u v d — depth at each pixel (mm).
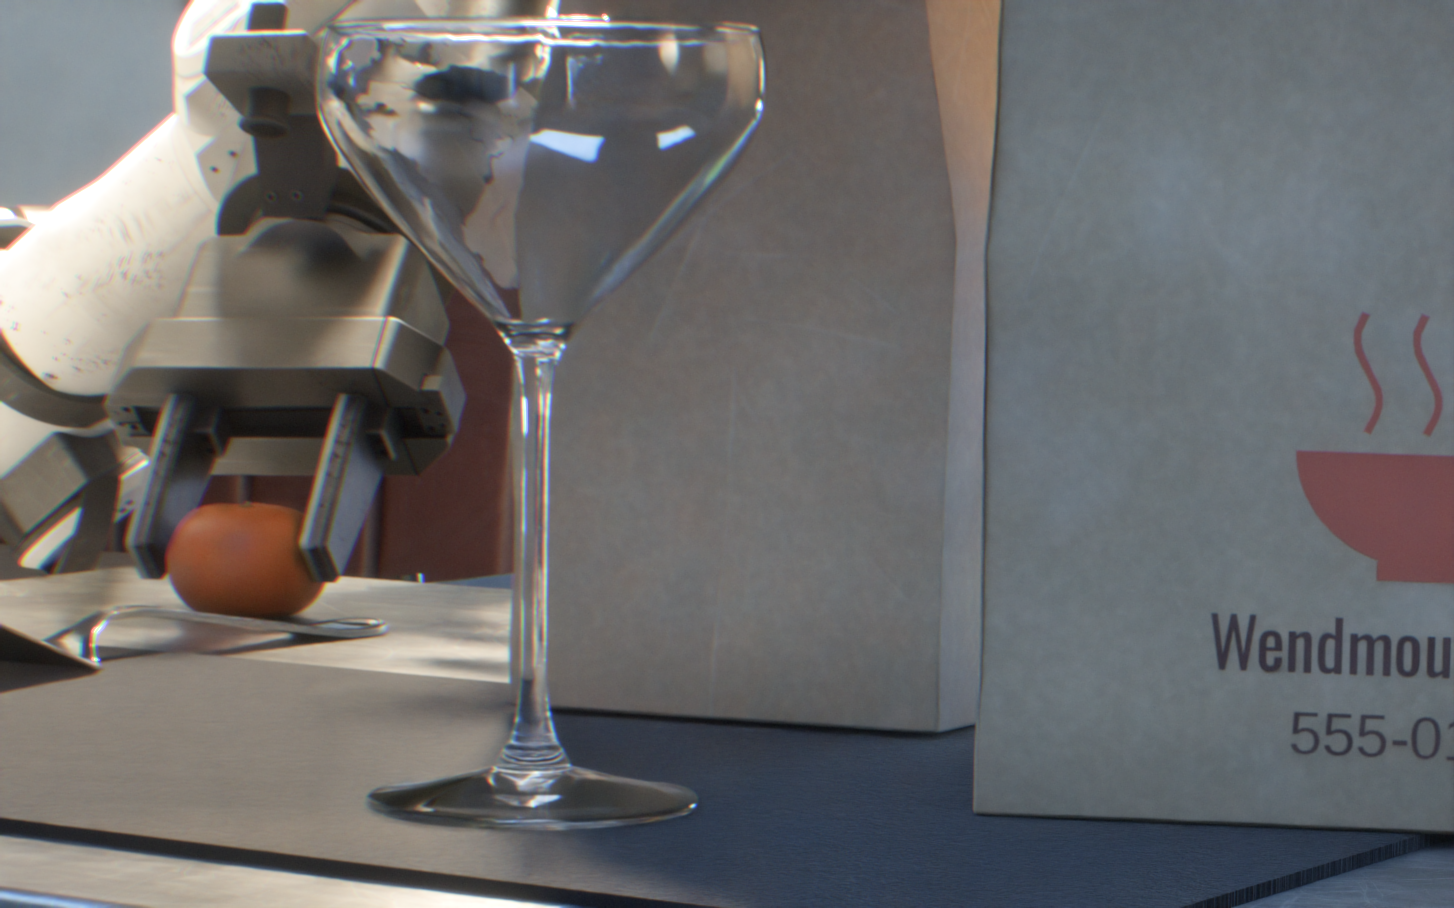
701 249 1083
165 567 1350
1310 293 922
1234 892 860
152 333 1369
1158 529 935
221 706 1102
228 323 1368
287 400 1366
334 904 830
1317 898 874
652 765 1014
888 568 1071
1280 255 922
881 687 1074
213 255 1392
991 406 936
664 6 1077
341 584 1468
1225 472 930
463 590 1456
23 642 1142
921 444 1065
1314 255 921
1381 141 921
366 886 852
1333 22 922
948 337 1059
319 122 1366
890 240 1061
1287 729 939
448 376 1372
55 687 1133
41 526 1584
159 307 1527
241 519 1333
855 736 1077
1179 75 926
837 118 1065
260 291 1379
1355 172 921
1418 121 920
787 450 1079
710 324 1084
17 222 1565
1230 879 874
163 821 906
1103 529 937
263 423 1387
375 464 1370
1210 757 941
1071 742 944
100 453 1578
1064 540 938
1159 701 940
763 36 1073
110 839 891
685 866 869
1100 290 928
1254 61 923
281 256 1387
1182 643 938
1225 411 928
